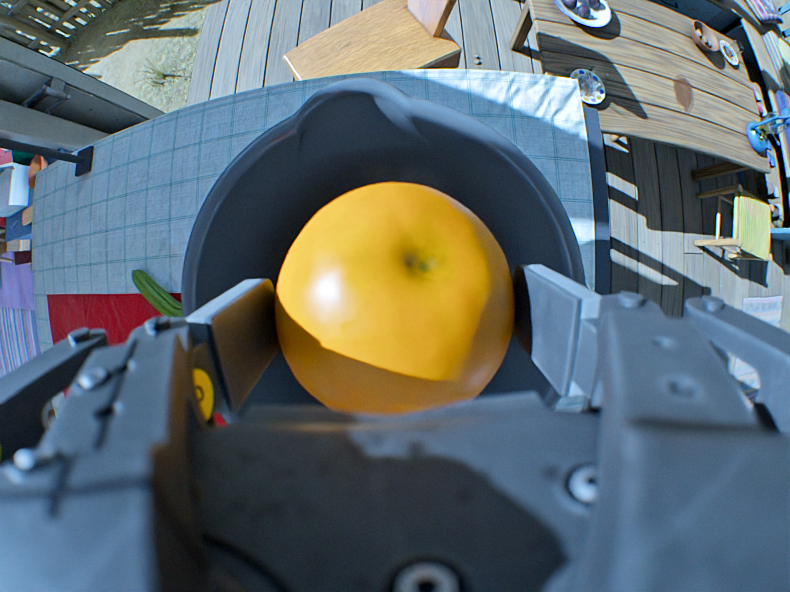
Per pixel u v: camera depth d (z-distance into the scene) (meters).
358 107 0.263
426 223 0.077
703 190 1.194
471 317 0.073
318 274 0.074
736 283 1.220
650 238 1.242
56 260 0.542
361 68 0.816
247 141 0.491
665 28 0.723
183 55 1.283
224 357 0.065
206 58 1.277
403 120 0.266
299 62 0.823
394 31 0.797
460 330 0.072
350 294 0.070
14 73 0.367
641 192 1.226
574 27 0.760
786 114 0.496
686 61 0.732
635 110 0.776
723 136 0.751
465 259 0.077
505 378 0.327
